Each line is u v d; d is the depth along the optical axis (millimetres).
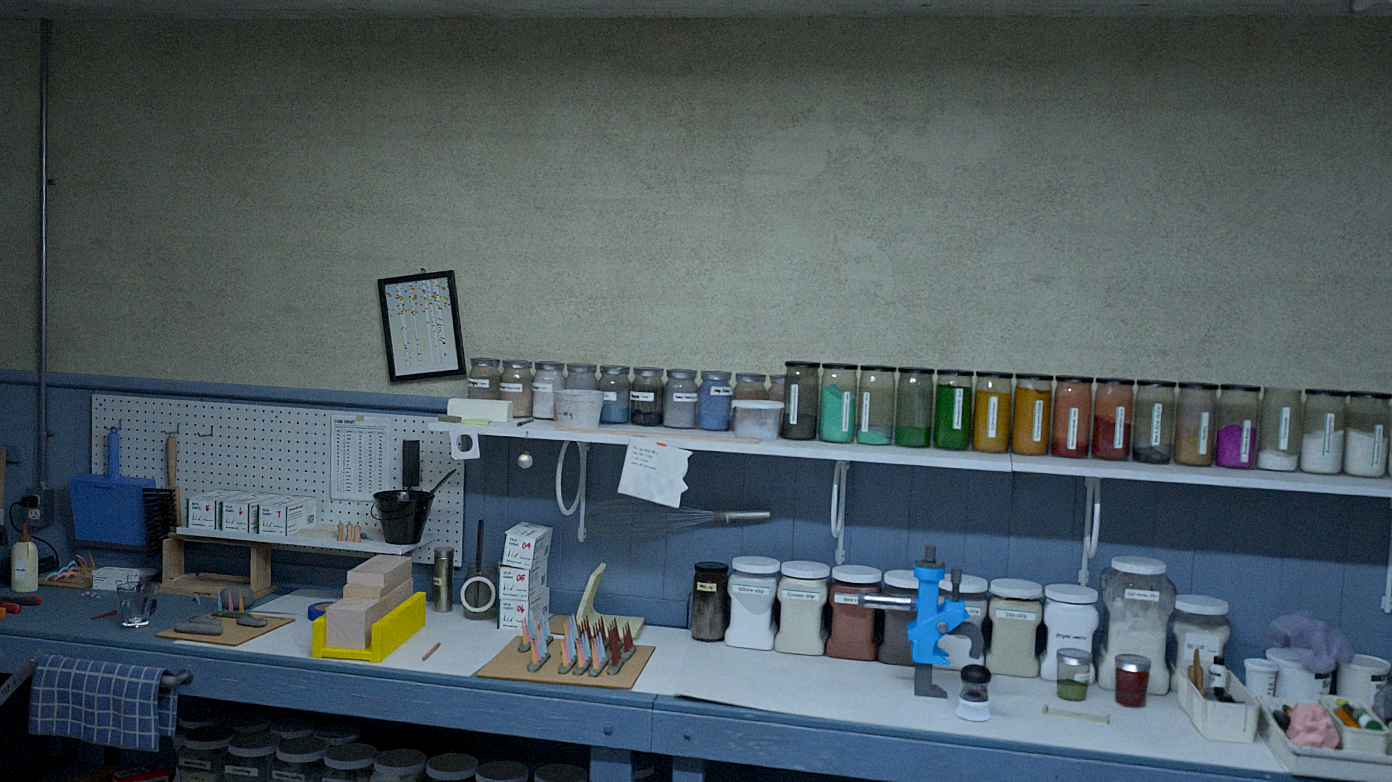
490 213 3212
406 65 3234
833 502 2854
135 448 3442
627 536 3184
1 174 3510
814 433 2887
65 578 3271
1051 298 2933
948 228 2972
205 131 3368
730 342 3102
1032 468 2646
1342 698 2486
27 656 2880
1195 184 2850
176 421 3409
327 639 2766
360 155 3277
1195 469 2673
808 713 2528
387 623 2776
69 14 3357
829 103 3012
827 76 3009
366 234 3289
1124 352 2907
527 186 3186
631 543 3186
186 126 3378
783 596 2932
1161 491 2903
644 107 3108
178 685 2748
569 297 3183
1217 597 2892
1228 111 2825
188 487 3415
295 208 3327
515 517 3245
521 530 3069
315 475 3332
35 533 3556
